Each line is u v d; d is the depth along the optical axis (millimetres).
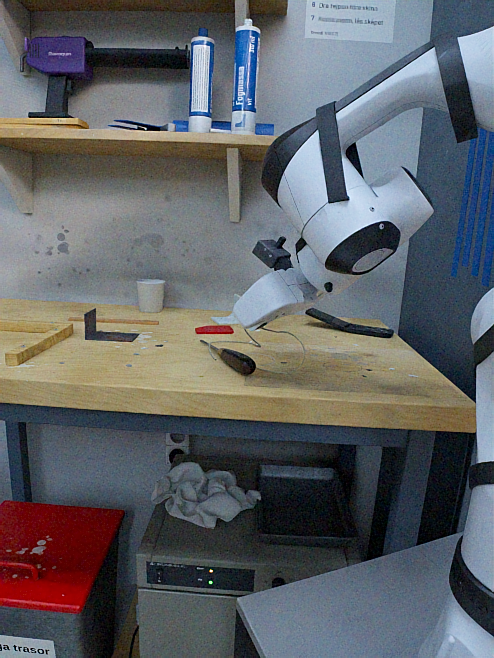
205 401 638
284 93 1097
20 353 699
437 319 939
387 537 750
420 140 1098
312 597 521
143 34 1078
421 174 1081
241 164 1090
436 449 901
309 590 531
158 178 1152
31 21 1079
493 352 372
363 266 534
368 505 1332
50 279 1220
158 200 1164
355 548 874
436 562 584
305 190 505
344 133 509
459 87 425
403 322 1166
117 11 1068
